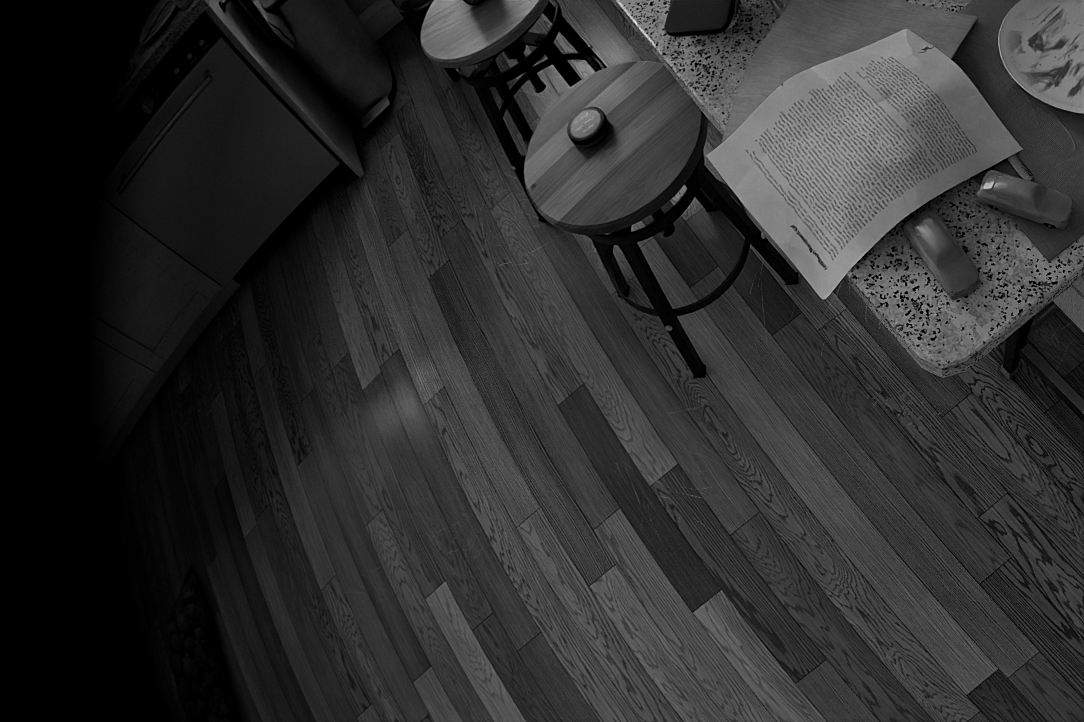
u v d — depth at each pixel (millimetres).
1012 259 802
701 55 895
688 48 899
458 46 1297
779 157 820
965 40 898
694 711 1455
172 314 1512
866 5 911
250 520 1520
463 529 1563
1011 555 1589
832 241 800
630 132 1228
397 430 1639
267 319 1736
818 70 839
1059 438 1675
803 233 815
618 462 1636
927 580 1568
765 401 1692
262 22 1401
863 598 1552
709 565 1565
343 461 1602
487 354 1716
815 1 897
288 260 1807
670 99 1251
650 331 1744
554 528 1577
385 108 1938
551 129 1234
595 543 1571
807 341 1742
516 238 1827
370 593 1488
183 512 1501
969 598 1557
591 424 1664
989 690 1491
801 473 1640
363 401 1661
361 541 1533
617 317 1755
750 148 834
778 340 1741
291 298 1762
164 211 1301
